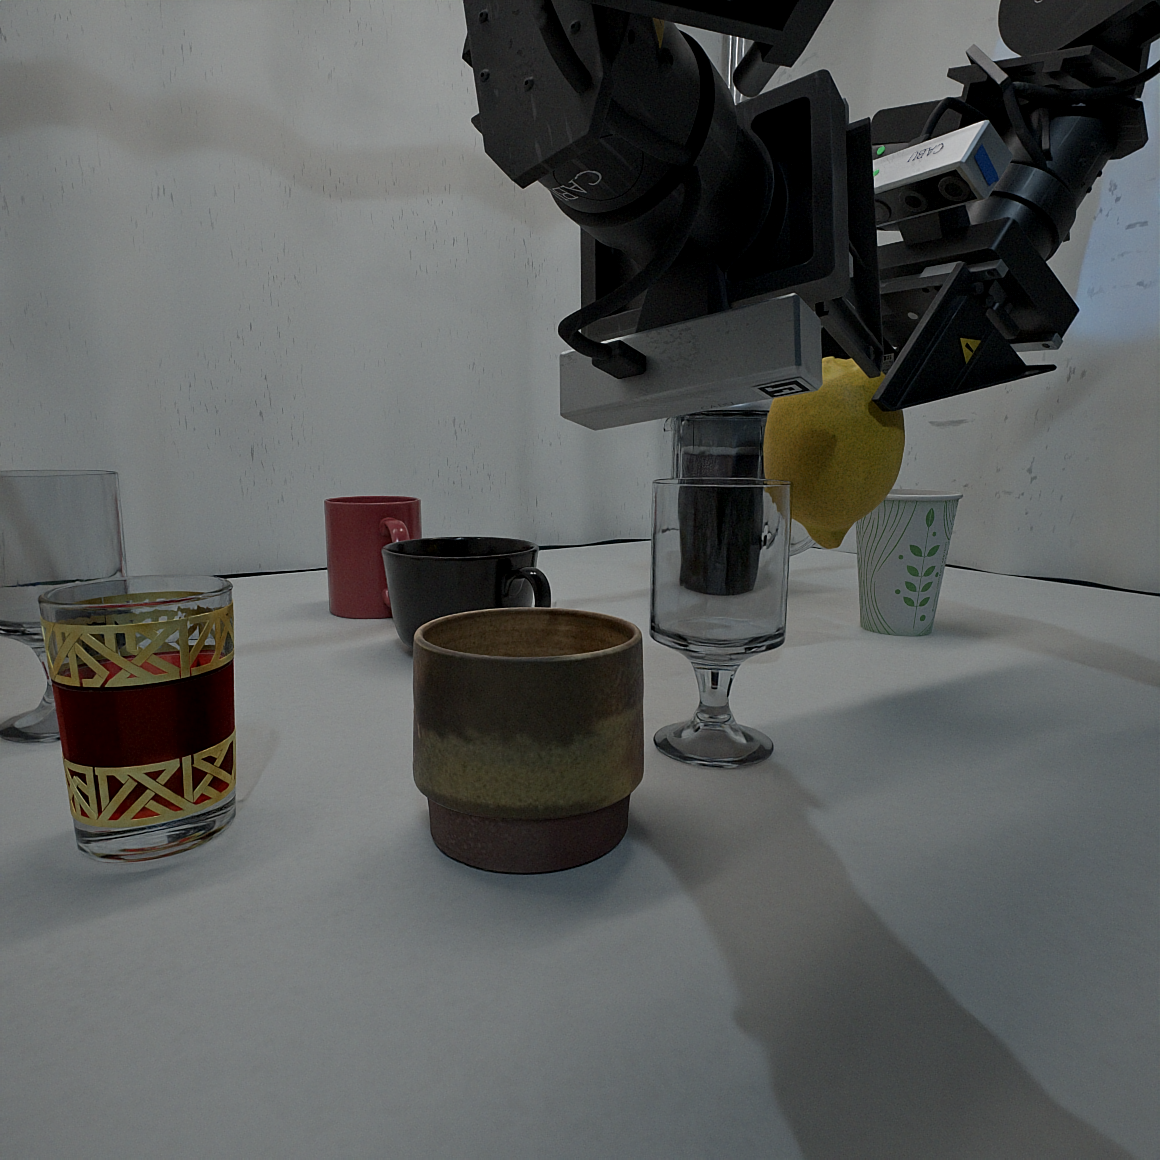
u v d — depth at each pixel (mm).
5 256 753
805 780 369
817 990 231
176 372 838
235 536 891
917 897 278
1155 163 795
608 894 277
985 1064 206
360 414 950
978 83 458
